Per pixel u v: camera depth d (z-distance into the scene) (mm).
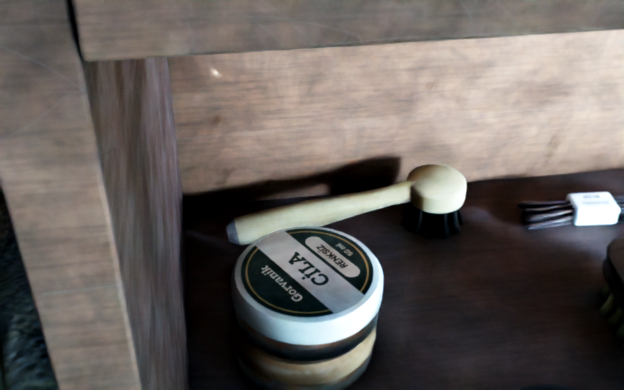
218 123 478
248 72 461
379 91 484
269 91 471
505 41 478
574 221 494
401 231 490
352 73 473
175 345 300
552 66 494
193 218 499
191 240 480
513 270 460
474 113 505
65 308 153
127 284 160
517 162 535
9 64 122
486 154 526
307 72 468
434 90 490
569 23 134
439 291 444
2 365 262
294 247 392
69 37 121
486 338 414
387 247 477
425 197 469
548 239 485
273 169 504
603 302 438
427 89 489
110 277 150
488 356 403
